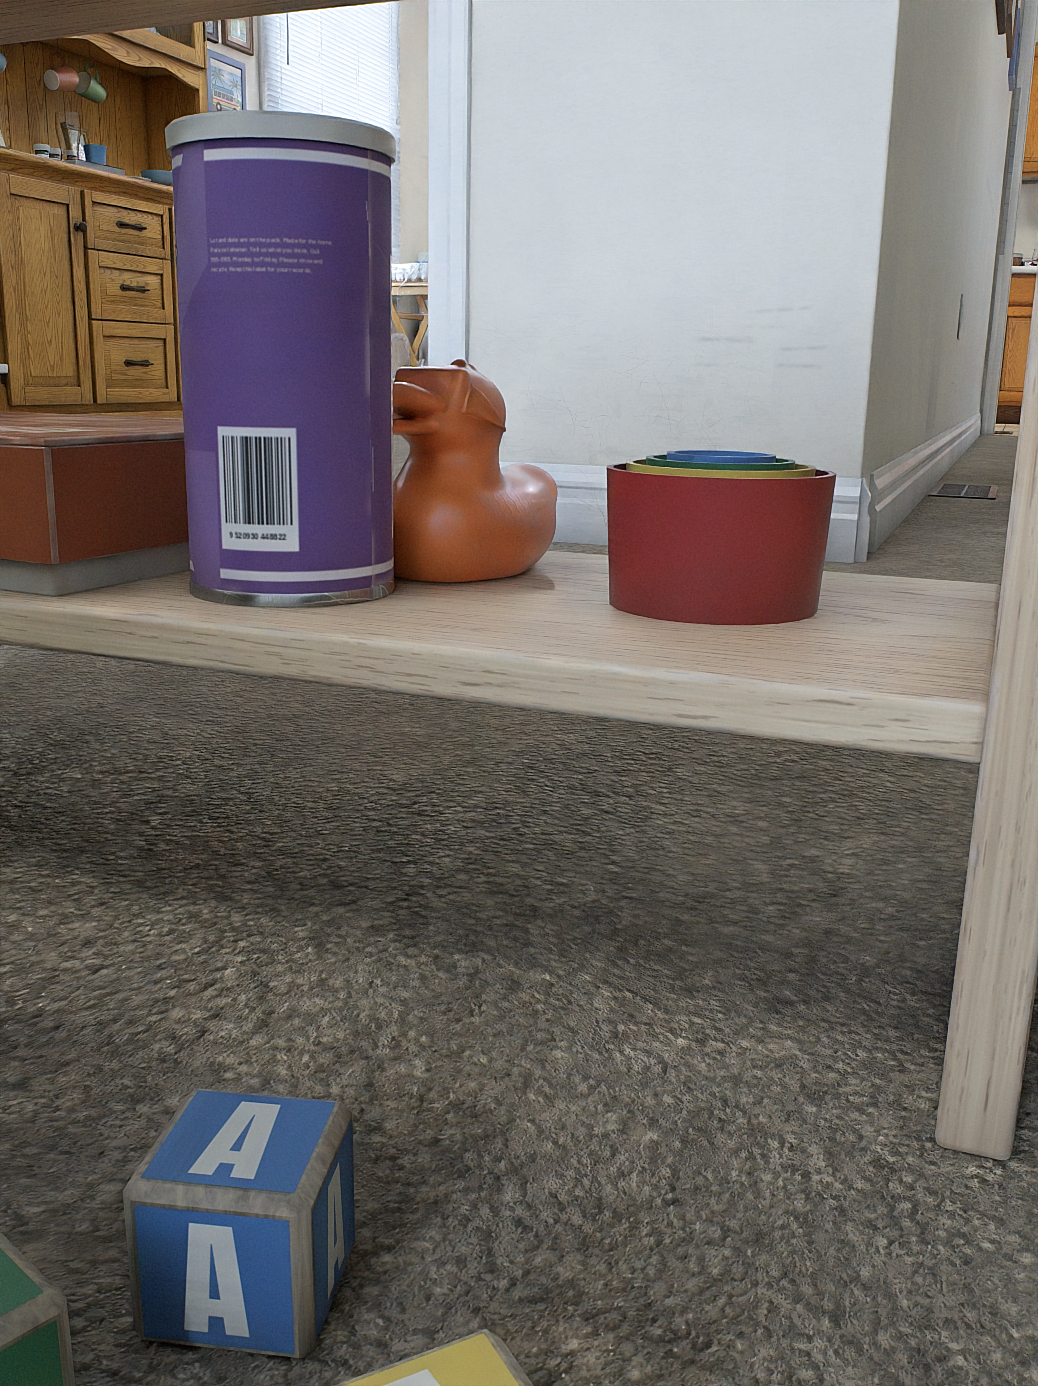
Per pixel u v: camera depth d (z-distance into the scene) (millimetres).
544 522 537
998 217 5379
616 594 463
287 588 453
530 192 1619
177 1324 282
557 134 1589
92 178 3754
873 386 1565
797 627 437
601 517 1671
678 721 371
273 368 433
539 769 716
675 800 668
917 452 2311
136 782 680
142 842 594
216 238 426
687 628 431
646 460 464
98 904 524
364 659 407
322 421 442
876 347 1550
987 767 336
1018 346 7300
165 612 442
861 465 1545
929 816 650
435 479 509
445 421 500
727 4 1477
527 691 387
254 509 446
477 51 1602
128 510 491
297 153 417
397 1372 224
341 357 441
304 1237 274
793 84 1471
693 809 655
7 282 3486
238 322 430
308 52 5418
